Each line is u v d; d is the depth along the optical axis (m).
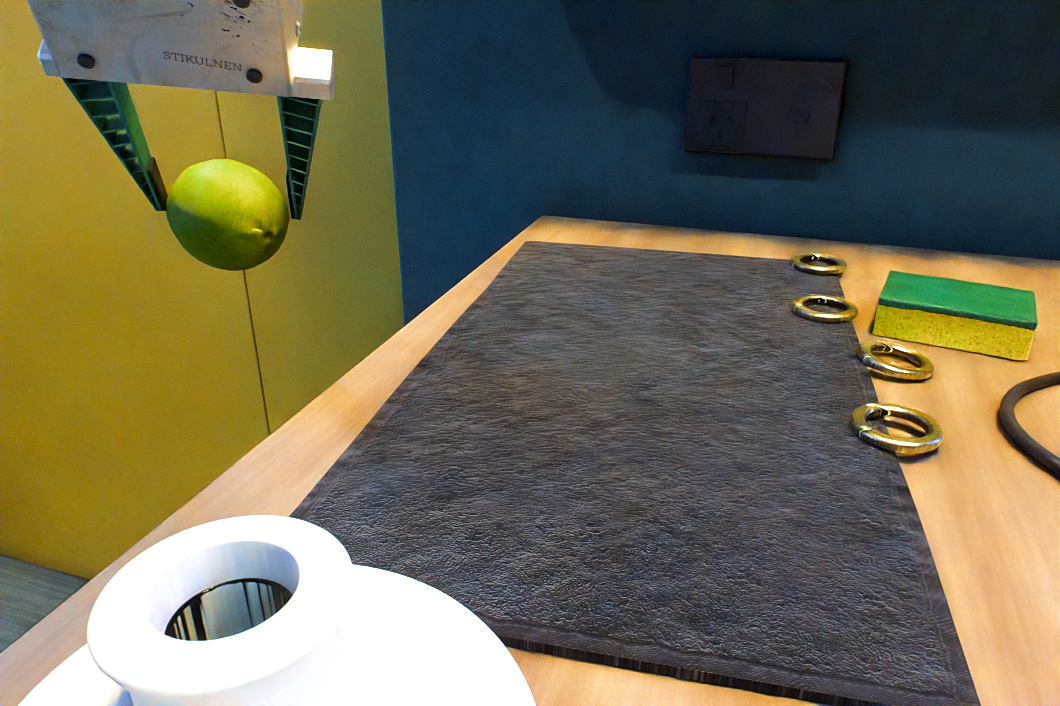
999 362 0.422
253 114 0.878
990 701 0.220
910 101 0.579
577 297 0.501
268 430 1.067
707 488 0.308
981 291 0.455
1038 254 0.591
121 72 0.300
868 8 0.564
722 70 0.600
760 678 0.223
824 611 0.247
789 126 0.605
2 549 1.400
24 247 1.079
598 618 0.245
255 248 0.395
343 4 0.794
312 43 0.822
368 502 0.300
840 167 0.612
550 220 0.685
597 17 0.626
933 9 0.551
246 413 1.066
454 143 0.708
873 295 0.516
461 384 0.390
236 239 0.388
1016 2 0.534
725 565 0.267
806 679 0.222
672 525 0.287
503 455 0.331
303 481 0.321
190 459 1.140
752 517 0.291
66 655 0.236
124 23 0.280
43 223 1.049
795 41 0.588
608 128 0.658
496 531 0.284
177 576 0.138
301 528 0.146
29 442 1.249
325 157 0.871
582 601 0.251
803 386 0.388
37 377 1.179
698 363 0.412
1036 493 0.312
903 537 0.280
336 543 0.143
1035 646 0.239
